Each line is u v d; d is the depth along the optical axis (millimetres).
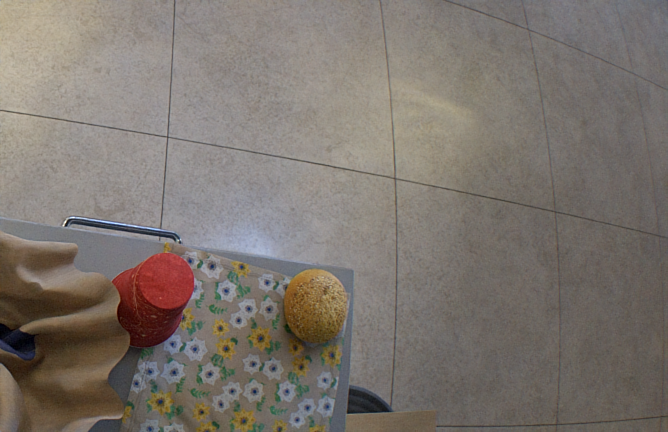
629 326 1653
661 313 1669
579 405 1572
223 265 773
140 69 1819
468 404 1575
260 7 1902
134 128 1767
